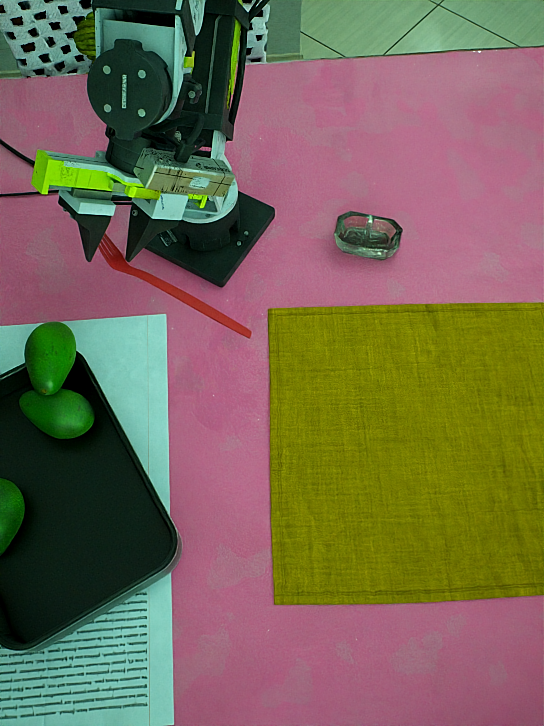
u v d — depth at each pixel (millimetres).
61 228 907
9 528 691
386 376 809
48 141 974
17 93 1000
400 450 768
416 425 782
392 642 681
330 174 949
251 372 813
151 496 742
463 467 759
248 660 673
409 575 708
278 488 748
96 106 517
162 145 584
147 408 791
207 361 820
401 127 988
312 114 997
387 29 2211
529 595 699
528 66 1028
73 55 1040
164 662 671
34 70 1042
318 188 938
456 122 992
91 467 756
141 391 800
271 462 762
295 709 654
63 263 882
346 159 961
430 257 887
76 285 867
